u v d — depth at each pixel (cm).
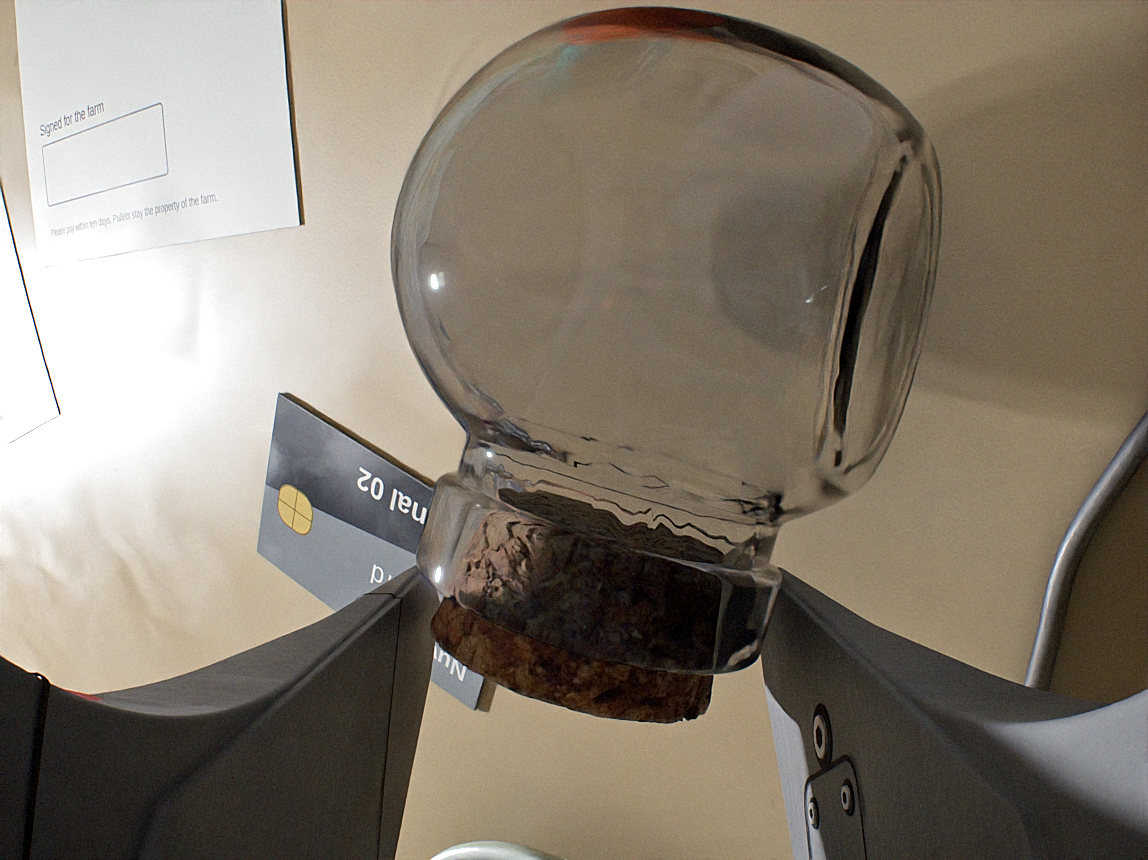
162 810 5.8
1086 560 14.9
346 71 21.0
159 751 5.9
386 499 23.2
